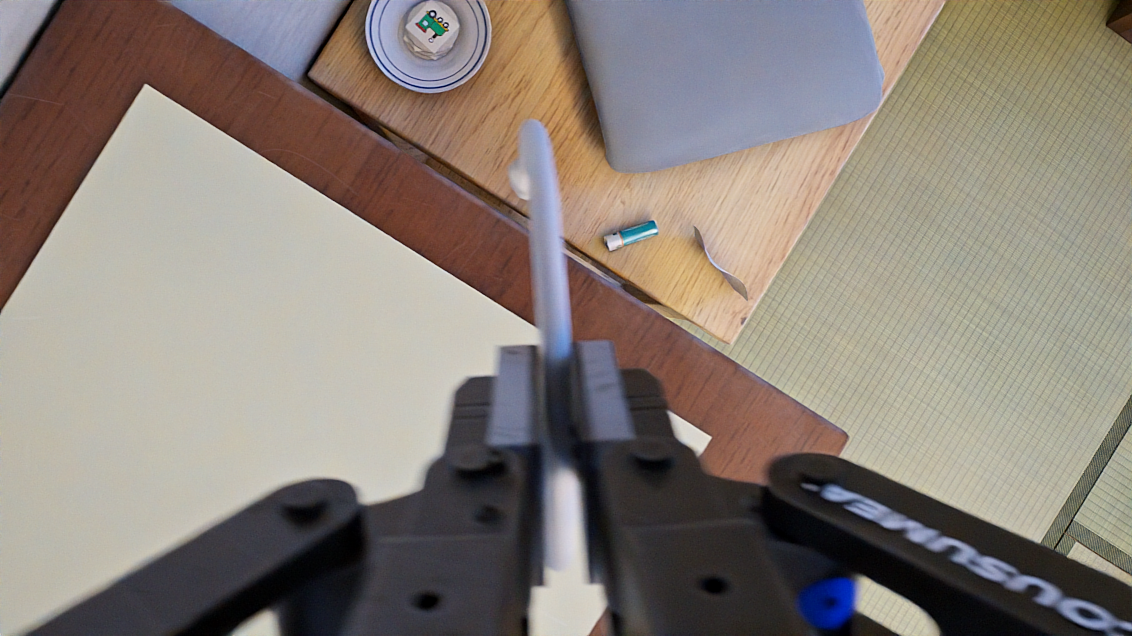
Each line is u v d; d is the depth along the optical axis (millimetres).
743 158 809
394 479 434
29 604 423
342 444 432
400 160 432
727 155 808
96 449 423
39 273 418
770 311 1527
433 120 786
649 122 749
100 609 80
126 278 421
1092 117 1559
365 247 429
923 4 817
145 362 423
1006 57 1543
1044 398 1572
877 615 1562
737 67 752
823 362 1537
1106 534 1591
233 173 423
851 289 1536
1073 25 1550
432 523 92
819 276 1531
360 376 431
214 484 428
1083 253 1567
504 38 788
